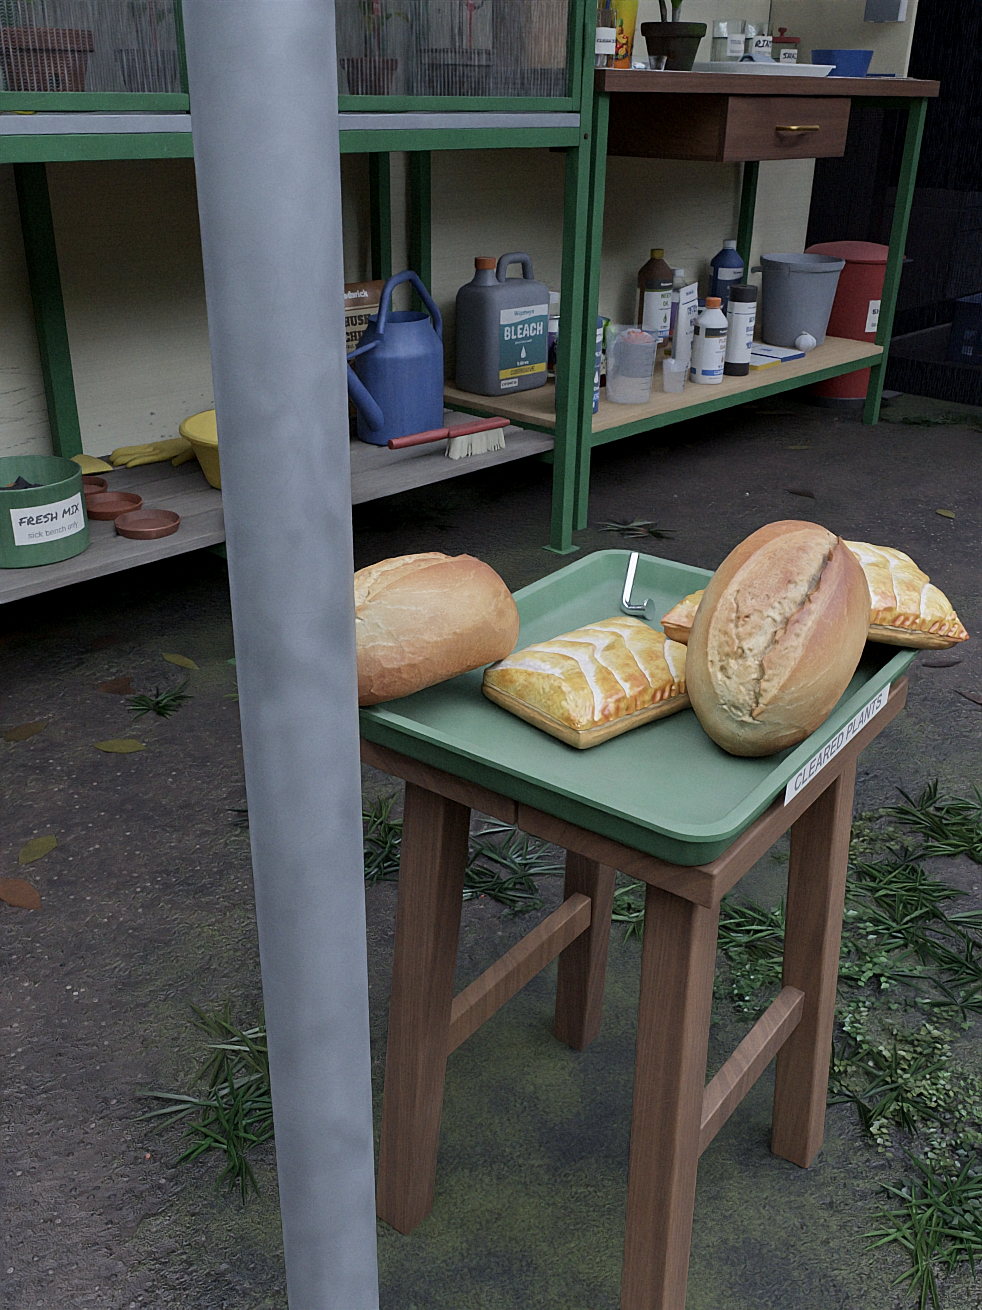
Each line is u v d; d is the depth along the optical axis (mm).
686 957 695
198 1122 1048
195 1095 1075
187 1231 948
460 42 1798
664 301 3070
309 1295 616
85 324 2098
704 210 3286
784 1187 997
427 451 2191
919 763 1631
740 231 3385
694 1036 724
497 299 2508
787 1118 1002
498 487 2683
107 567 1664
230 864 1393
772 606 685
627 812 625
